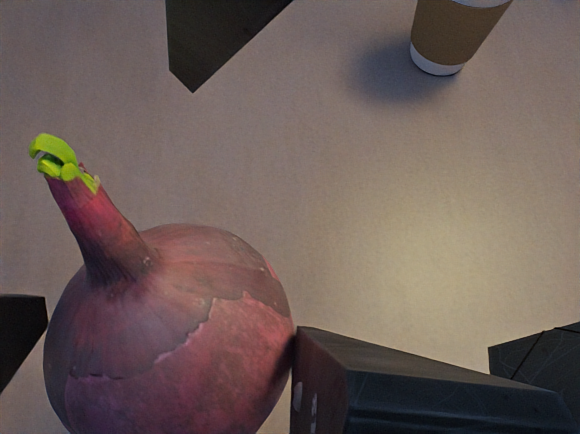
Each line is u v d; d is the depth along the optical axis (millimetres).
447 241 309
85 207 107
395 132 345
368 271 297
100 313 119
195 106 345
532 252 309
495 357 110
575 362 95
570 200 328
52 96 342
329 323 281
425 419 52
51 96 342
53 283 282
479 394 55
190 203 311
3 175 312
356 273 296
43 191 308
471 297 293
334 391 62
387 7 402
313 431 75
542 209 324
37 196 307
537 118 358
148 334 118
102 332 118
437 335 281
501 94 367
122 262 115
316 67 368
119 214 114
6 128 328
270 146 334
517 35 396
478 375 65
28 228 297
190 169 322
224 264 132
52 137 105
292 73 364
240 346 123
